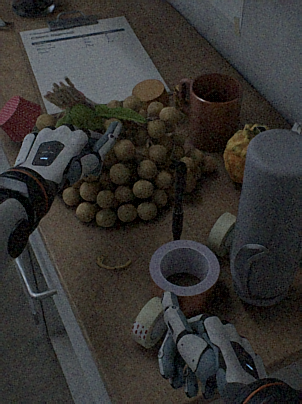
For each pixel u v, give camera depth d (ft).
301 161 1.806
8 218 1.679
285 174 1.775
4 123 2.866
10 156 2.945
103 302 2.336
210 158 2.842
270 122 3.205
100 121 2.504
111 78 3.442
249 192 1.904
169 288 2.194
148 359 2.163
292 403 1.375
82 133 2.161
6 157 3.047
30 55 3.595
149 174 2.610
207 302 2.262
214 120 2.857
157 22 3.959
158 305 2.123
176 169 2.194
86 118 2.463
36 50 3.638
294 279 2.445
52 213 2.674
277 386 1.437
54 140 2.144
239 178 2.721
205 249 2.334
